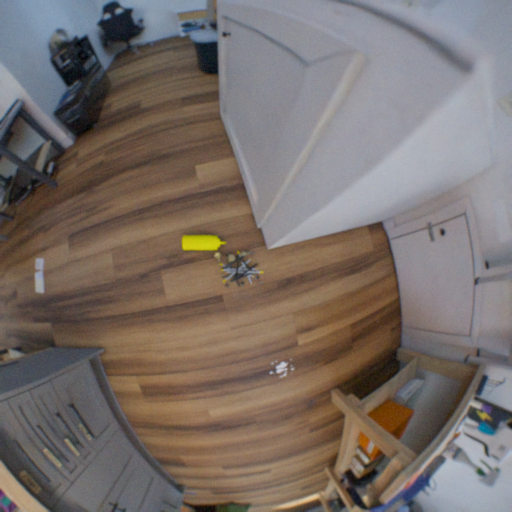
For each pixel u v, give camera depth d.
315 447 0.664
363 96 0.132
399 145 0.121
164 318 0.813
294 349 0.791
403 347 0.738
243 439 0.701
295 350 0.790
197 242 0.793
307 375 0.767
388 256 0.859
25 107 0.337
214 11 0.518
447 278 0.424
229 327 0.809
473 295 0.211
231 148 0.949
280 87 0.307
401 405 0.392
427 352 0.508
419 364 0.520
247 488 0.571
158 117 0.998
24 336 0.755
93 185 0.922
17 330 0.757
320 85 0.174
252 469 0.638
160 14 0.765
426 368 0.444
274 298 0.829
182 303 0.825
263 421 0.724
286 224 0.554
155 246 0.864
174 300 0.827
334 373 0.763
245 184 0.873
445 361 0.304
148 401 0.739
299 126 0.279
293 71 0.233
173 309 0.820
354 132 0.184
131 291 0.831
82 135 1.001
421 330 0.596
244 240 0.869
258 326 0.810
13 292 0.807
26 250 0.861
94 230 0.878
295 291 0.833
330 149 0.252
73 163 0.957
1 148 0.279
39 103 0.434
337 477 0.376
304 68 0.201
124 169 0.934
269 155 0.527
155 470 0.548
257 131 0.555
